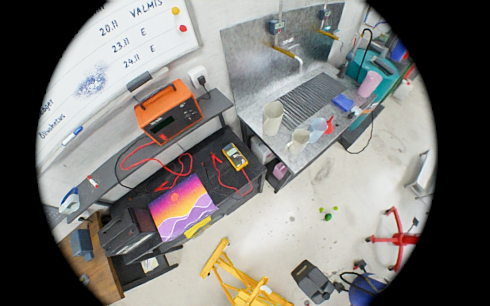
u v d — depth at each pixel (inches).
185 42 20.60
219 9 19.42
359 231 51.60
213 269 50.95
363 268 40.42
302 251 52.69
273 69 37.18
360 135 65.43
